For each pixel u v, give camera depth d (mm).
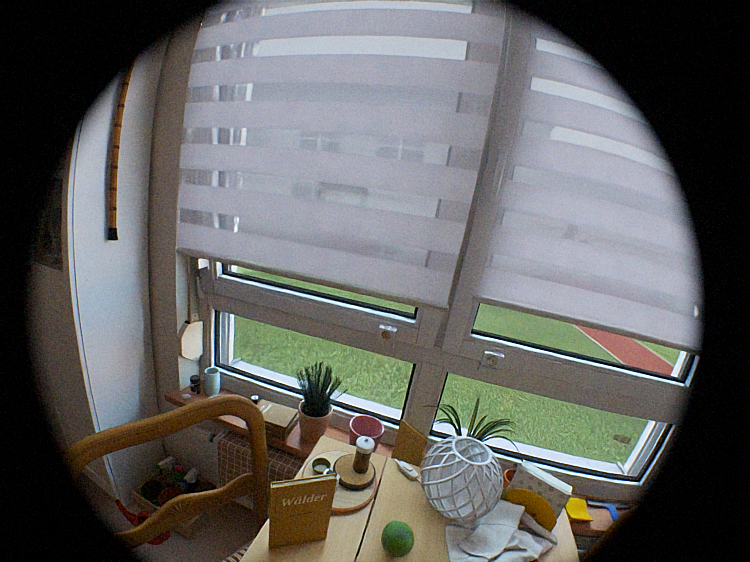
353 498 652
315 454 781
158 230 1050
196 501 636
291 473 1015
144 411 1196
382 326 986
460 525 611
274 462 1038
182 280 1111
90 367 922
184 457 1333
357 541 564
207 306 1219
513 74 730
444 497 588
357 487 670
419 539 586
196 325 1193
